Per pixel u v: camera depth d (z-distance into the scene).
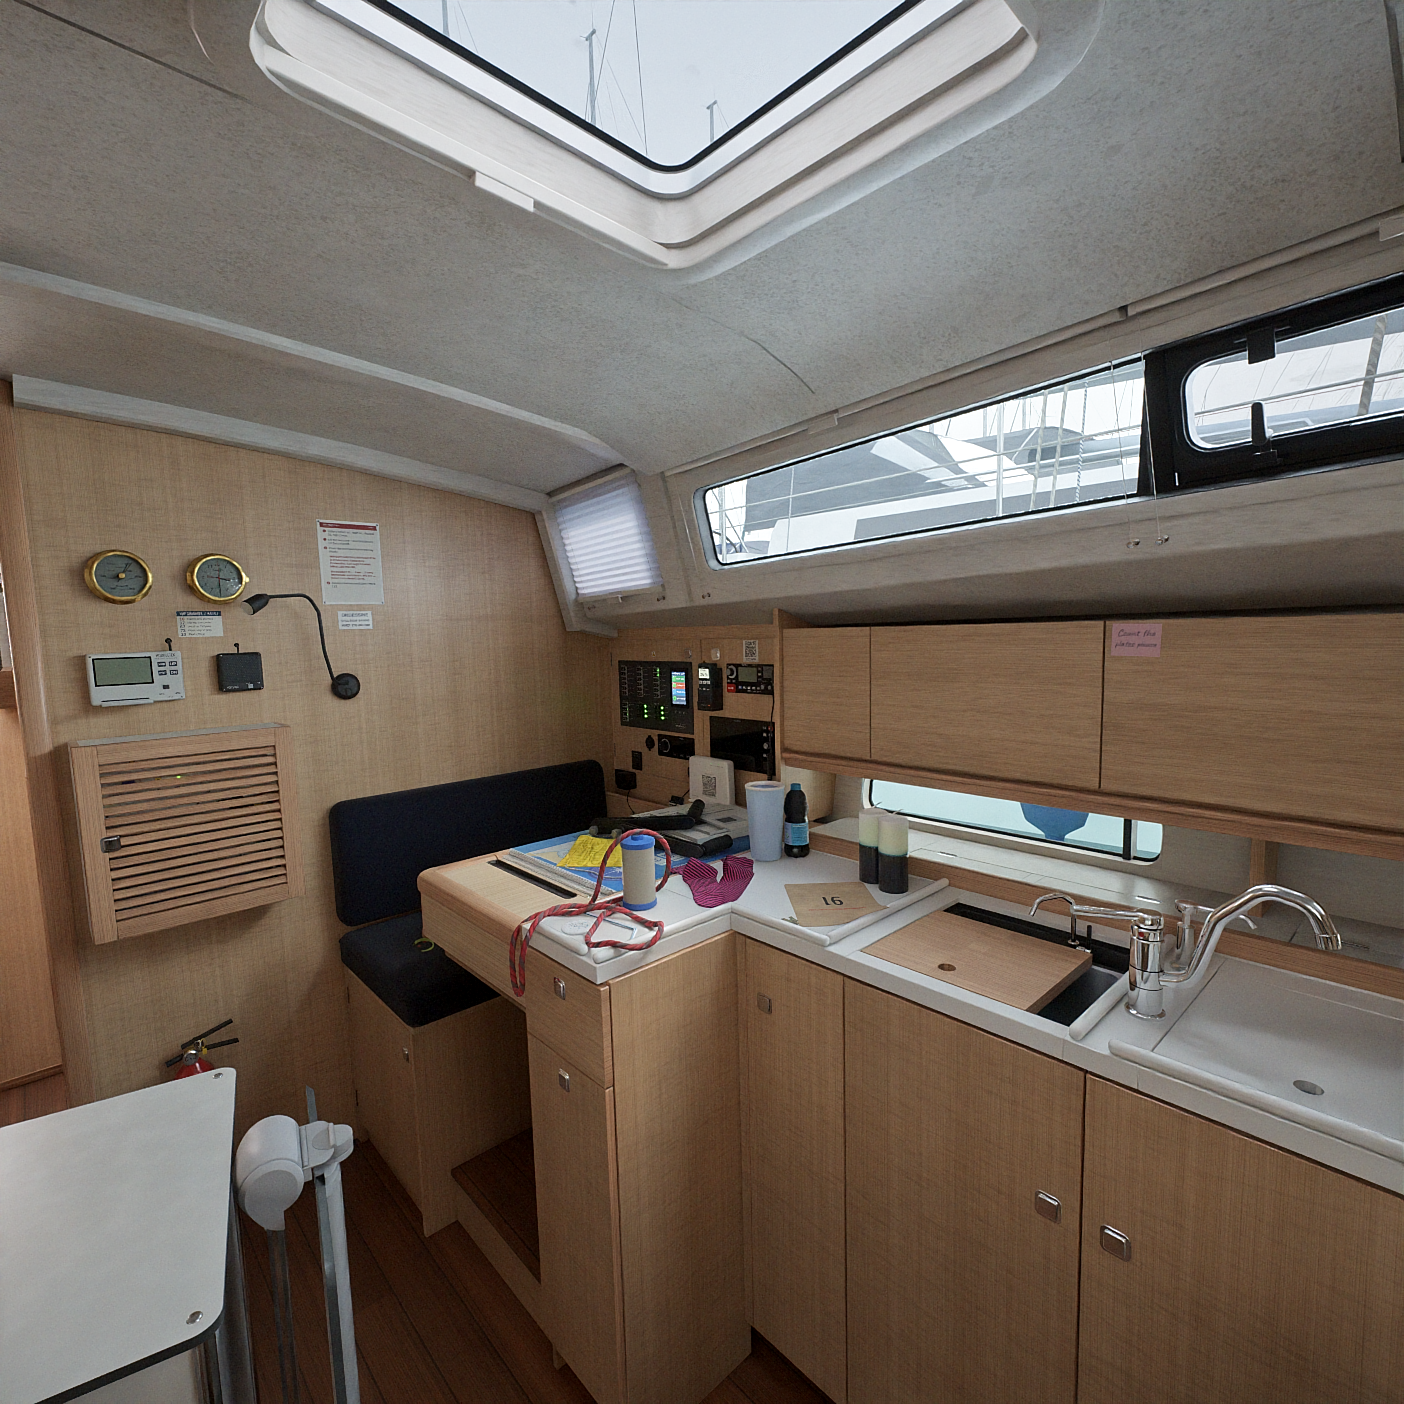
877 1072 1.153
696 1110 1.323
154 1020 1.790
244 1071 1.927
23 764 2.720
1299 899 0.844
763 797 1.633
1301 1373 0.778
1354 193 0.787
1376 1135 0.718
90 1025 1.708
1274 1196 0.782
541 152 0.872
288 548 1.925
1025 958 1.152
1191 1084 0.831
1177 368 1.051
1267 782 1.159
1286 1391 0.790
